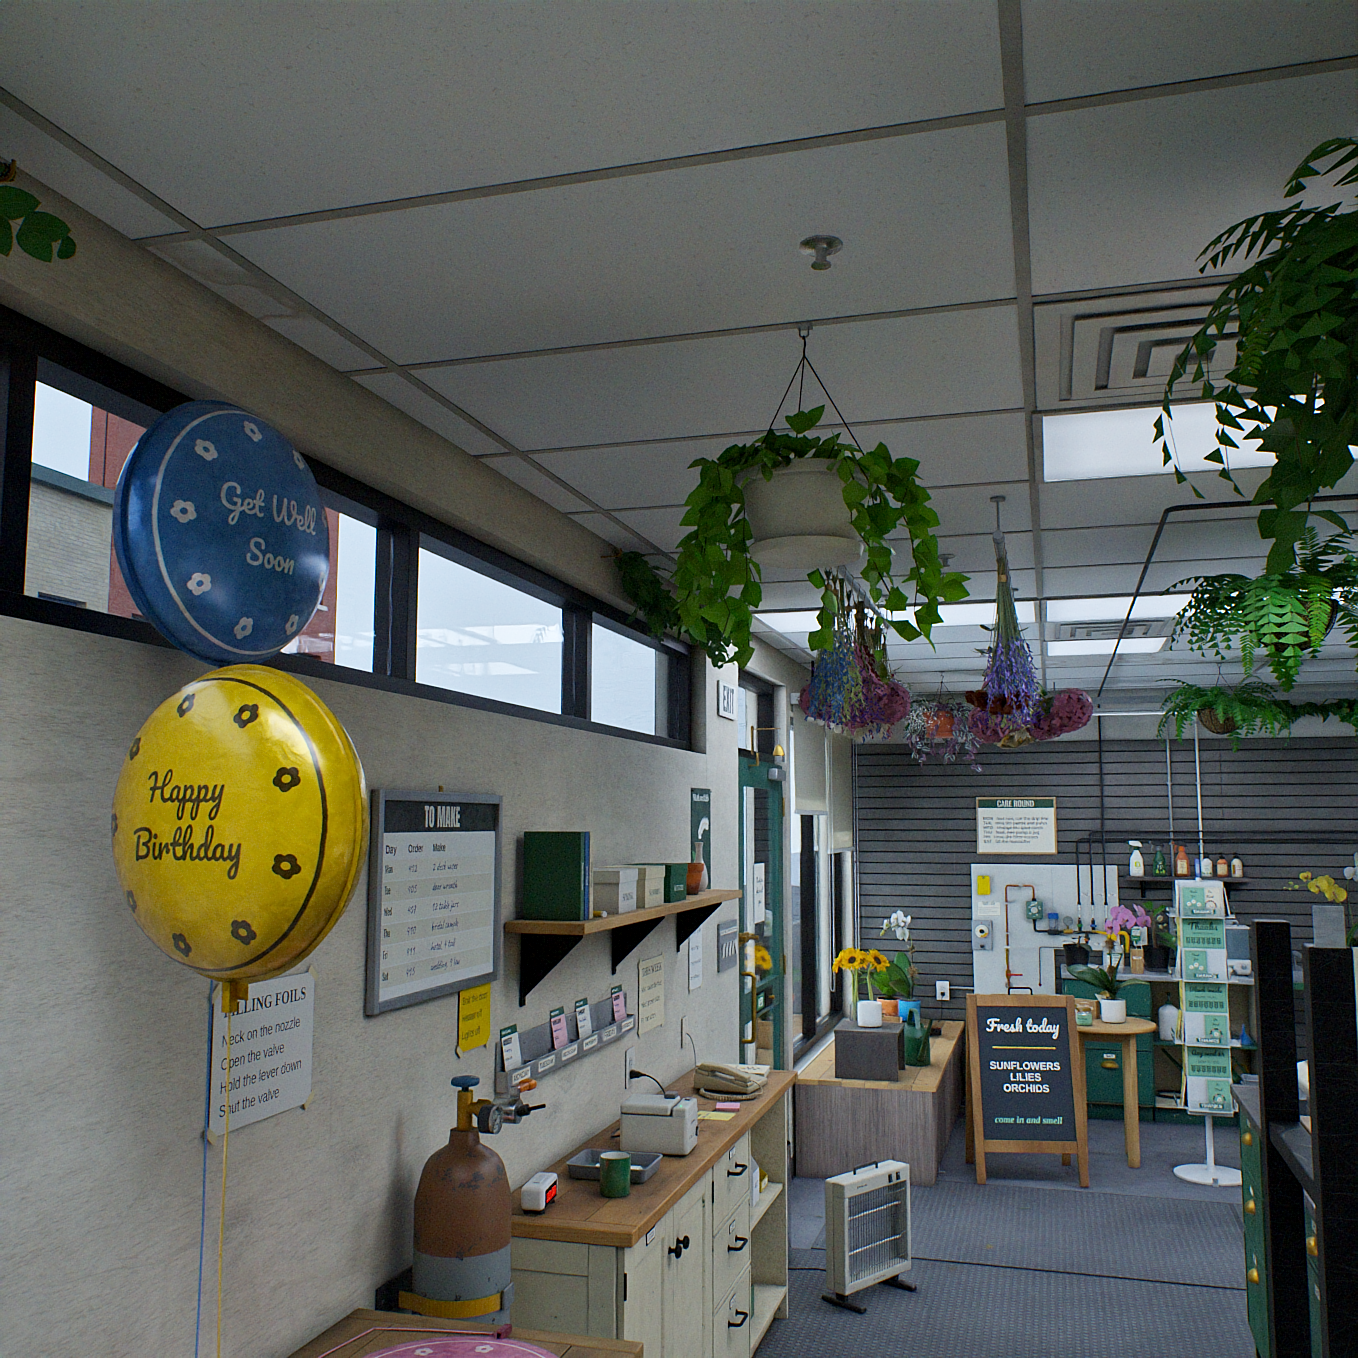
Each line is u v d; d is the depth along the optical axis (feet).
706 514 7.033
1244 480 11.060
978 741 24.867
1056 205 6.140
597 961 12.809
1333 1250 4.005
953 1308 15.830
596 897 11.603
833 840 26.483
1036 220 6.293
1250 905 26.945
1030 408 9.112
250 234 6.453
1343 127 5.448
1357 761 26.662
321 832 5.205
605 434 9.771
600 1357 7.505
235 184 5.947
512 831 10.884
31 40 4.853
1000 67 5.019
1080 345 7.799
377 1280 8.533
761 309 7.388
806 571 15.089
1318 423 4.700
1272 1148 5.076
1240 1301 16.074
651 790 14.708
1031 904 27.878
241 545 6.361
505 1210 8.686
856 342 7.894
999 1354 14.462
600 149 5.634
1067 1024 21.895
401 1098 8.915
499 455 10.300
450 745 9.804
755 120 5.400
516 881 10.934
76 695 6.044
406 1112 8.978
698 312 7.433
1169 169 5.800
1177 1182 21.395
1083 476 10.830
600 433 9.746
